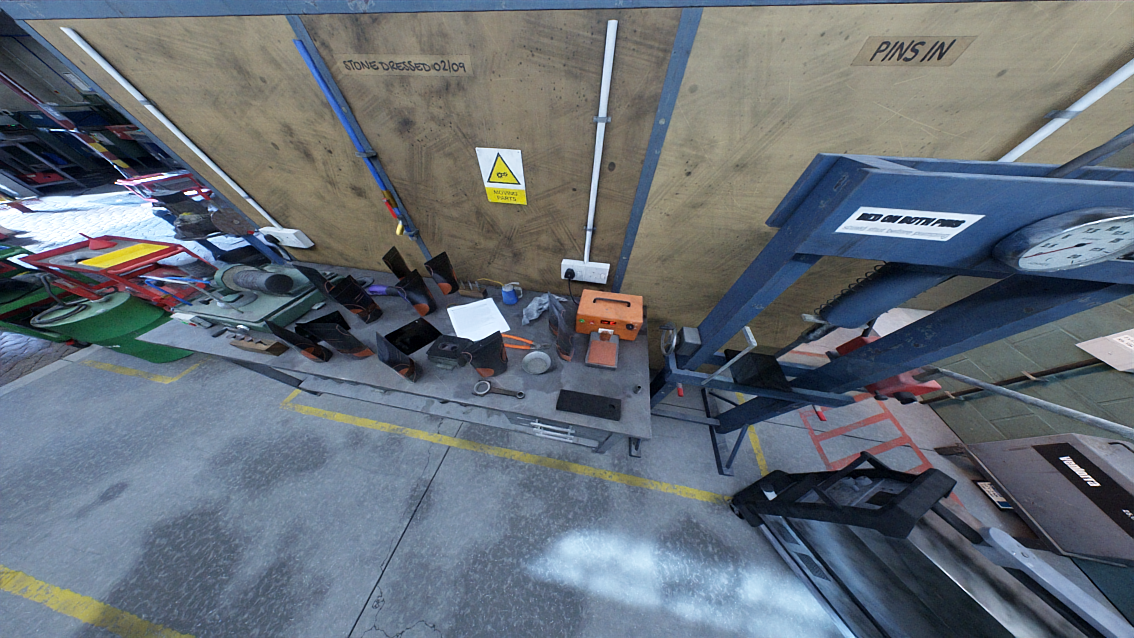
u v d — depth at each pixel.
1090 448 1.051
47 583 1.044
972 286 2.181
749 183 0.725
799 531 0.958
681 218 0.847
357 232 1.201
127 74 0.802
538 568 1.100
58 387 1.705
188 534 1.164
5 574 1.061
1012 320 0.514
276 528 1.184
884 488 0.838
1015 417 1.370
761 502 1.091
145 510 1.226
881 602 0.767
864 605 0.819
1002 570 0.632
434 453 1.437
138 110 0.896
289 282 1.098
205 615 0.988
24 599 1.011
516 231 1.021
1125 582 1.035
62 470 1.345
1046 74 0.481
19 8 0.709
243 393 1.695
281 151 0.923
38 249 3.070
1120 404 1.111
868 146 0.613
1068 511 1.070
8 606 0.997
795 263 0.497
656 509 1.262
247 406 1.627
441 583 1.062
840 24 0.479
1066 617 0.546
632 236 0.937
